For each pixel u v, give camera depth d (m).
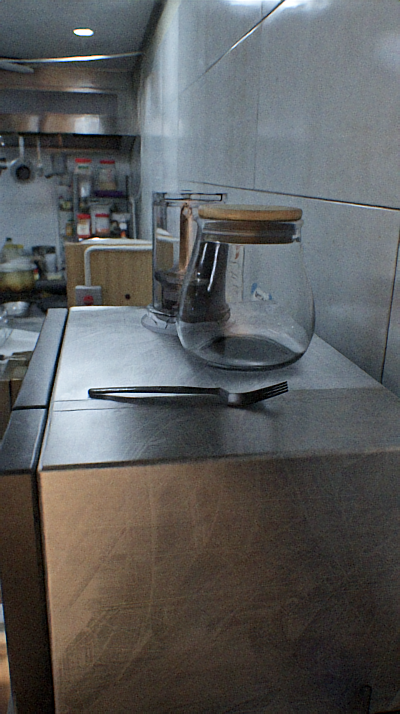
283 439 0.438
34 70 4.302
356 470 0.432
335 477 0.430
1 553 0.403
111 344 0.666
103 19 2.928
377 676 0.501
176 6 2.164
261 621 0.460
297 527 0.438
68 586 0.420
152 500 0.410
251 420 0.470
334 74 0.745
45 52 3.794
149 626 0.443
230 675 0.472
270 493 0.425
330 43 0.755
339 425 0.464
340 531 0.446
